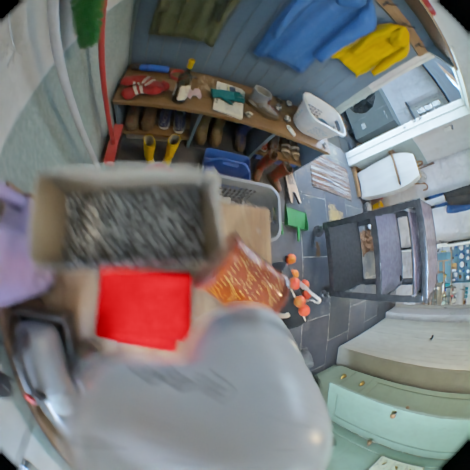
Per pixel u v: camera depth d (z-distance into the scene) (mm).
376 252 1159
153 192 235
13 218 167
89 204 205
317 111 1243
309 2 369
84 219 203
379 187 1942
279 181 1697
